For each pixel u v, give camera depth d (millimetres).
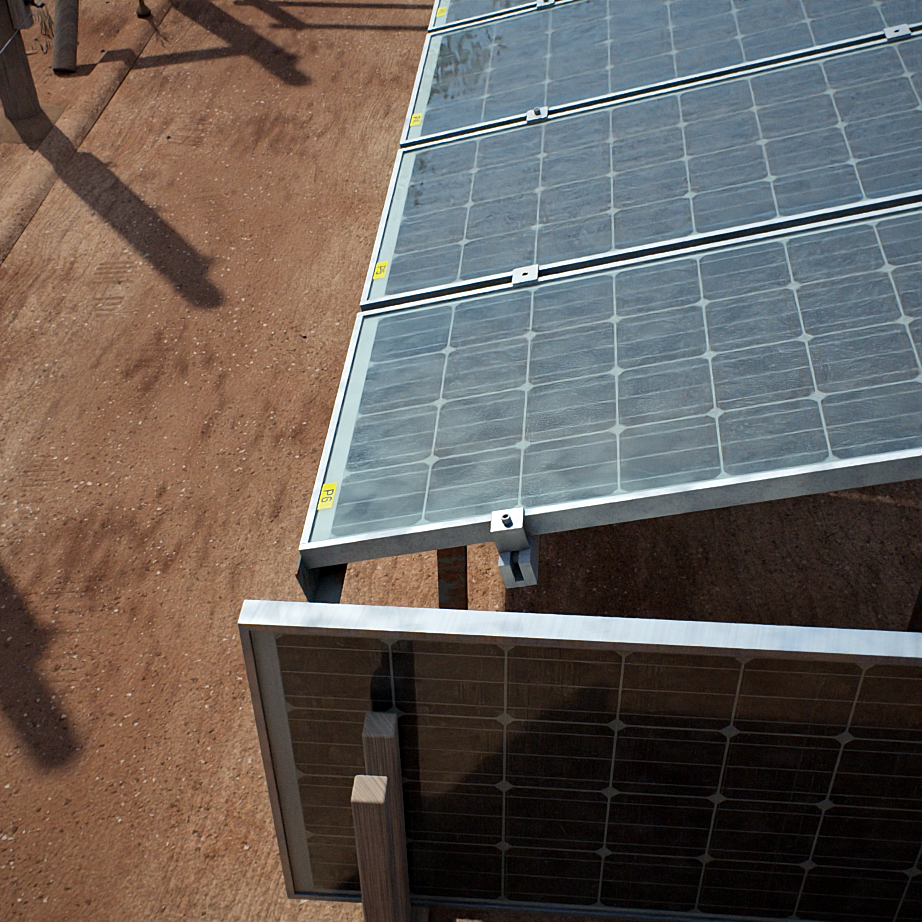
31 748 1996
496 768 1505
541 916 1769
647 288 1873
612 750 1467
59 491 2453
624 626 1356
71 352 2807
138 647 2152
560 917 1768
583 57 2559
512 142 2364
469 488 1635
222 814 1900
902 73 2156
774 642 1337
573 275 1962
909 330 1636
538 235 2078
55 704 2061
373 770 1439
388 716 1418
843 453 1497
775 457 1524
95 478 2482
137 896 1800
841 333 1663
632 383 1703
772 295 1775
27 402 2669
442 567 1825
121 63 3923
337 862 1659
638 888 1645
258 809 1905
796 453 1519
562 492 1580
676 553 2308
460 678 1405
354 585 2255
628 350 1769
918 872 1575
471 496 1622
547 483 1601
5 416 2633
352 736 1486
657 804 1526
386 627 1358
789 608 2204
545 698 1416
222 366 2759
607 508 1541
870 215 1849
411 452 1727
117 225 3222
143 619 2201
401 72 3912
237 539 2349
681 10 2612
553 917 1768
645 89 2372
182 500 2431
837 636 1342
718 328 1751
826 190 1943
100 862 1843
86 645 2157
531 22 2787
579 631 1351
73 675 2106
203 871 1828
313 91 3814
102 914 1781
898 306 1680
